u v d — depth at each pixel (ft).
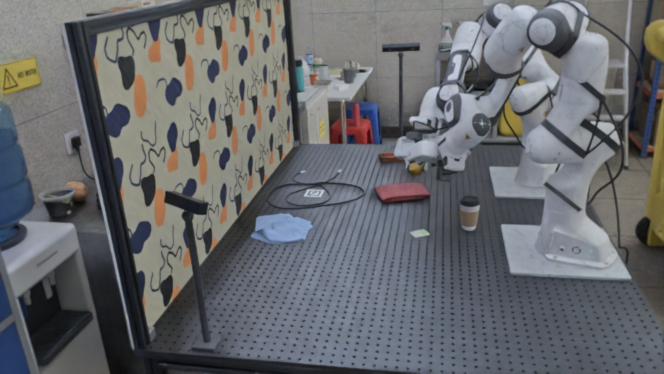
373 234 6.311
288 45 8.851
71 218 6.550
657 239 11.060
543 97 6.767
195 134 5.669
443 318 4.809
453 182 7.602
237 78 6.787
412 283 5.339
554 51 4.880
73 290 6.053
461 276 5.411
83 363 6.017
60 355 5.662
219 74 6.239
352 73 15.234
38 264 5.310
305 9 17.759
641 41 16.183
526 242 5.889
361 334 4.663
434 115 6.785
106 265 6.380
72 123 7.568
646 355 4.269
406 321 4.796
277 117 8.474
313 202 7.220
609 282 5.196
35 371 4.853
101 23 3.953
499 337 4.541
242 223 6.749
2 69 6.372
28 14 6.748
